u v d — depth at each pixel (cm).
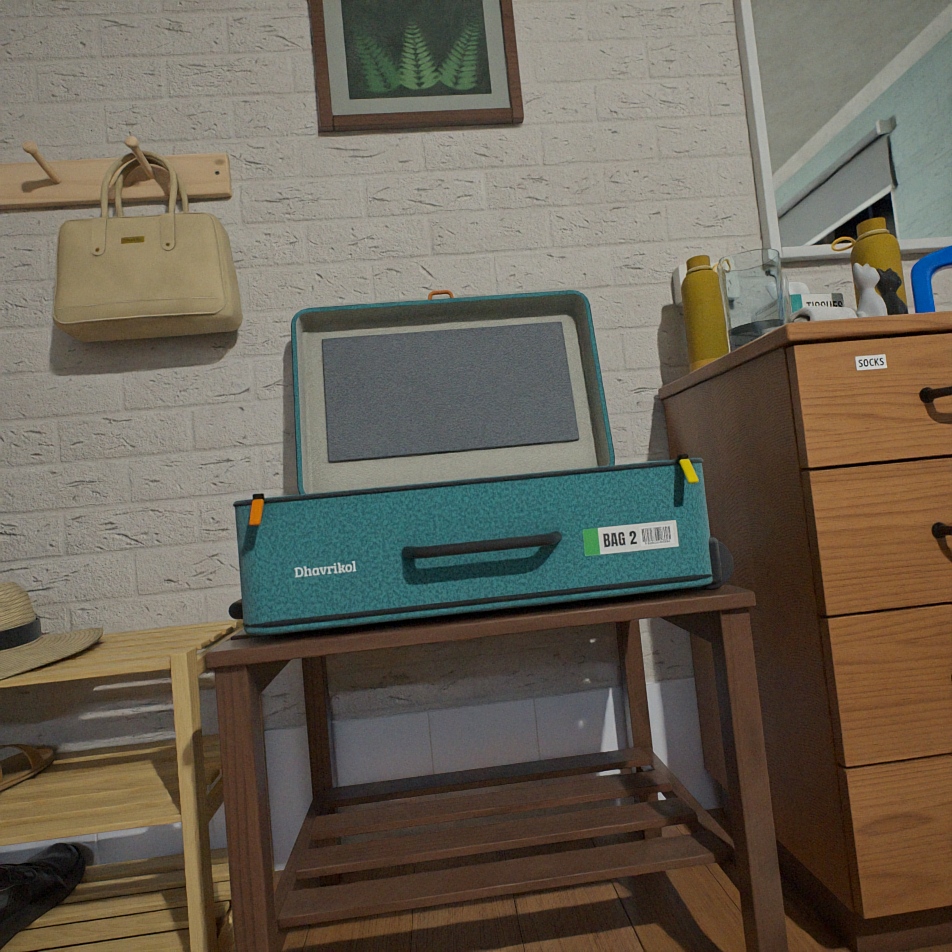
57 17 115.9
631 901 92.4
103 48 116.0
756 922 68.5
